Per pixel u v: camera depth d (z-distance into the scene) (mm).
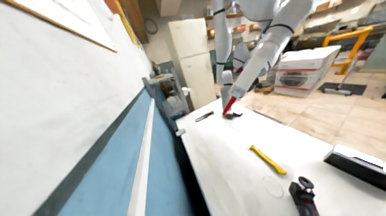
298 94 1768
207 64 1506
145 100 479
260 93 2337
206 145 475
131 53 646
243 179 309
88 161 106
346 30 3381
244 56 227
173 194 288
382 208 191
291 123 1315
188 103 2123
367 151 814
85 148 109
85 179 95
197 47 1322
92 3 326
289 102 1735
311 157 310
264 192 267
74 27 172
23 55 89
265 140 413
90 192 94
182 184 433
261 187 279
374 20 3023
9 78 74
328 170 269
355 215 193
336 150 253
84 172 97
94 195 96
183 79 1547
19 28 94
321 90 1796
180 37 1168
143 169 179
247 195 271
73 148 97
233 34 3899
